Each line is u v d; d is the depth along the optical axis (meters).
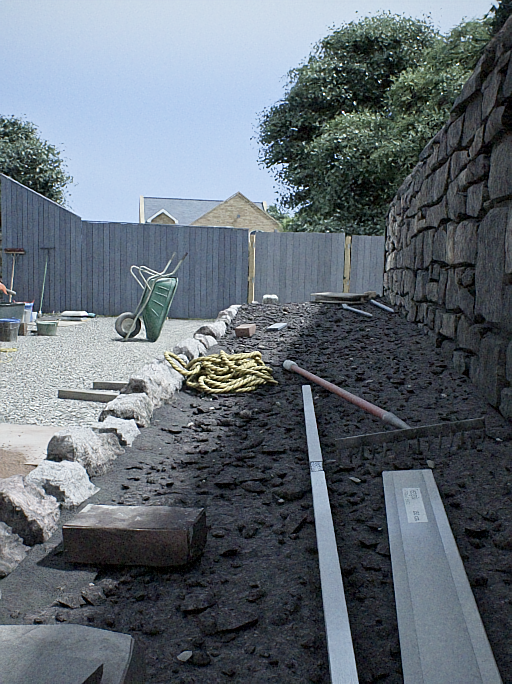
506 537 1.091
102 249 14.475
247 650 0.838
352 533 1.188
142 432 1.958
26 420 4.793
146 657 0.836
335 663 0.688
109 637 0.645
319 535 1.010
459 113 2.722
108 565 1.121
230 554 1.136
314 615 0.926
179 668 0.818
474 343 2.220
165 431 2.013
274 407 2.313
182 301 14.368
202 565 1.106
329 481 1.436
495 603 0.919
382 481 1.440
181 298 14.365
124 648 0.625
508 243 1.802
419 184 4.184
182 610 0.934
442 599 0.879
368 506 1.306
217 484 1.497
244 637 0.869
